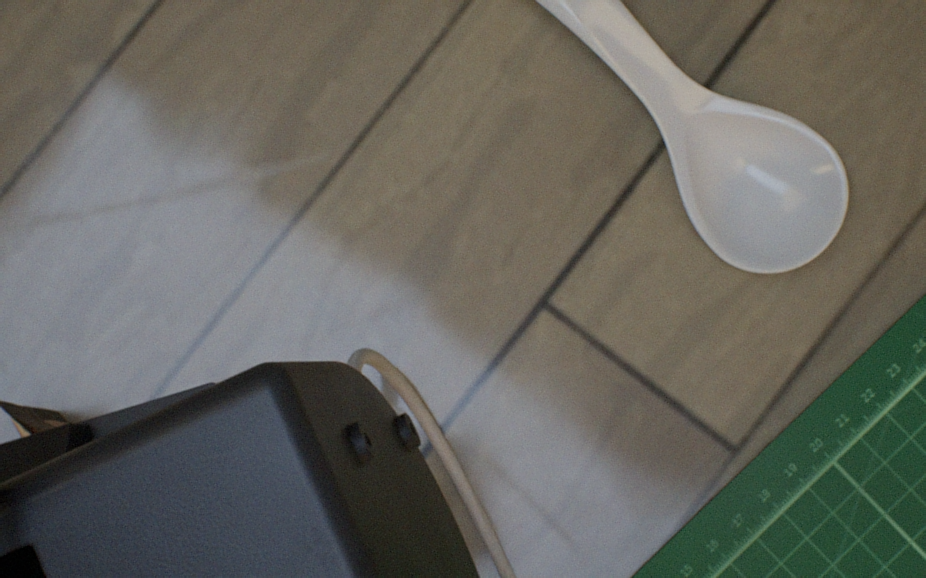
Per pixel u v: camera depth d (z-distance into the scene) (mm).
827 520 493
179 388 503
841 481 494
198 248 507
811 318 502
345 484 226
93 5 515
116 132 511
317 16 513
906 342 497
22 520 225
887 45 509
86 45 514
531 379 502
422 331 504
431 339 503
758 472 495
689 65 509
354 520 222
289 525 220
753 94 508
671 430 499
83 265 508
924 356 497
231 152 510
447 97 510
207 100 511
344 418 242
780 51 509
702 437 499
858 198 505
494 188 507
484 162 508
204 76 512
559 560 496
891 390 496
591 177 507
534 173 507
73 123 512
